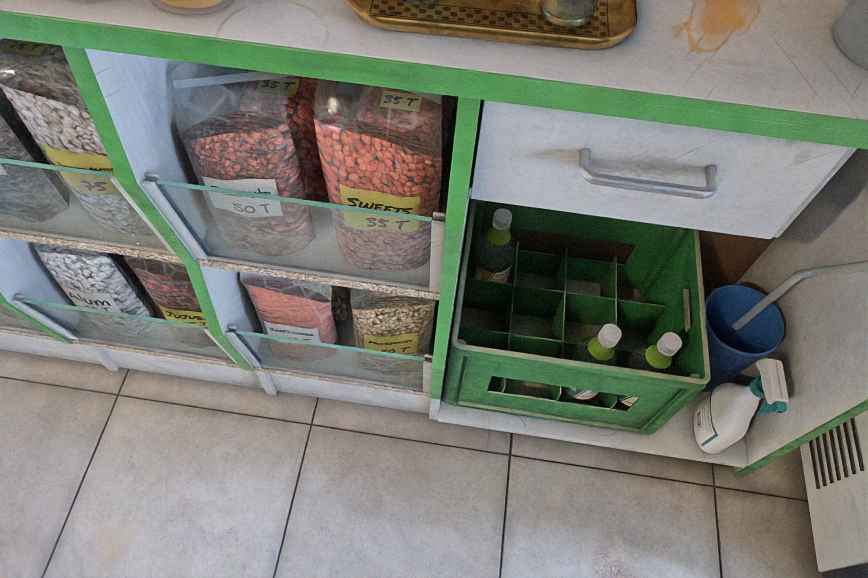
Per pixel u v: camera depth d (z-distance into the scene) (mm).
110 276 989
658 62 473
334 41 473
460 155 560
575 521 1193
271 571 1134
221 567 1134
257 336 958
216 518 1175
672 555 1169
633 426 1201
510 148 570
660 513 1206
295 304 981
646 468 1248
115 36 481
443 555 1157
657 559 1165
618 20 489
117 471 1212
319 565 1141
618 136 539
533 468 1240
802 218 1131
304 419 1275
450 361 1056
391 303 1012
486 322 1318
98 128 594
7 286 958
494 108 533
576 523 1192
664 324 1215
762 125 465
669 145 540
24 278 993
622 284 1365
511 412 1211
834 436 1142
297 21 483
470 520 1188
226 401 1288
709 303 1183
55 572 1122
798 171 544
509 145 567
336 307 1137
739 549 1178
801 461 1265
